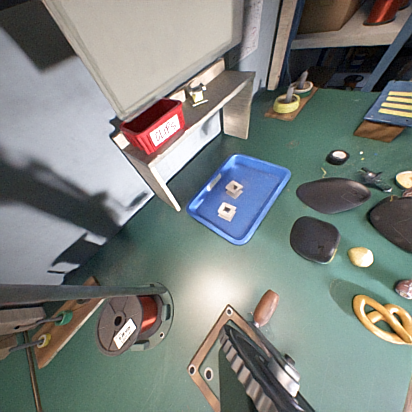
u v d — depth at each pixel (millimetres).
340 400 232
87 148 327
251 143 581
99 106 306
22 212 299
